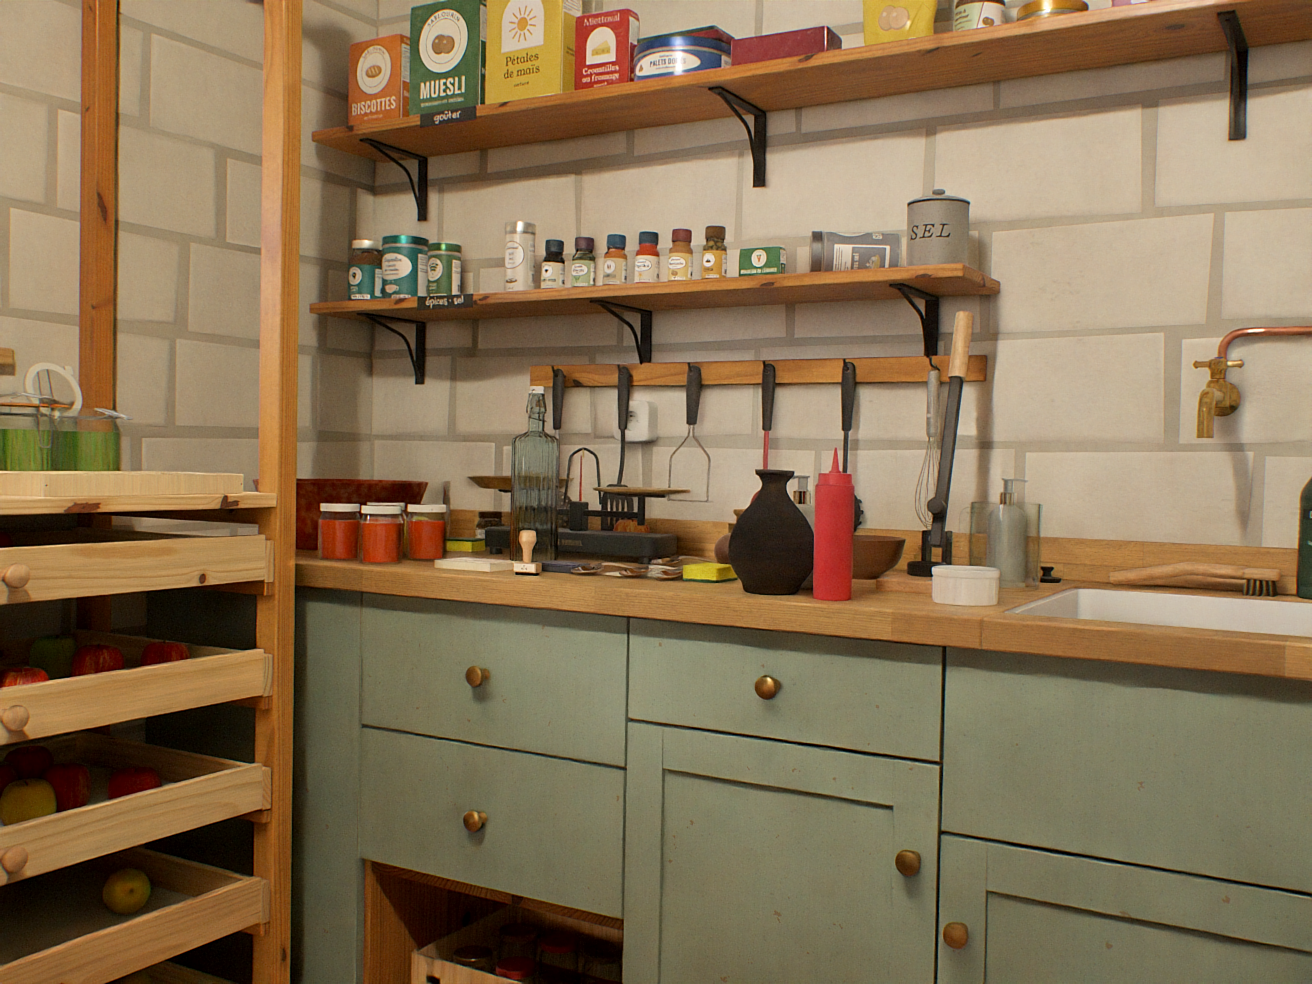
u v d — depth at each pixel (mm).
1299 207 1928
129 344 2333
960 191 2188
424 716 2038
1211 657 1419
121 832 1766
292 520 2019
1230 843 1439
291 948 2195
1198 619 1885
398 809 2068
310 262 2715
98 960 1740
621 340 2542
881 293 2171
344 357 2811
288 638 2019
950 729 1602
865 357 2257
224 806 1921
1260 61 1949
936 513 1935
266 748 2010
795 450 2353
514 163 2668
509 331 2679
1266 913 1422
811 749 1698
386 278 2638
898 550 2008
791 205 2350
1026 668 1553
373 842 2096
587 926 2335
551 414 2629
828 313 2315
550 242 2416
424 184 2779
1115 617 1944
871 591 1838
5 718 1583
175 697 1838
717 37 2243
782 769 1720
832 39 2175
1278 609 1830
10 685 1694
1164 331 2027
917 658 1622
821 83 2177
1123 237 2055
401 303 2536
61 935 1891
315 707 2159
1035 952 1559
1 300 2118
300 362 2698
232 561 1921
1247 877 1431
